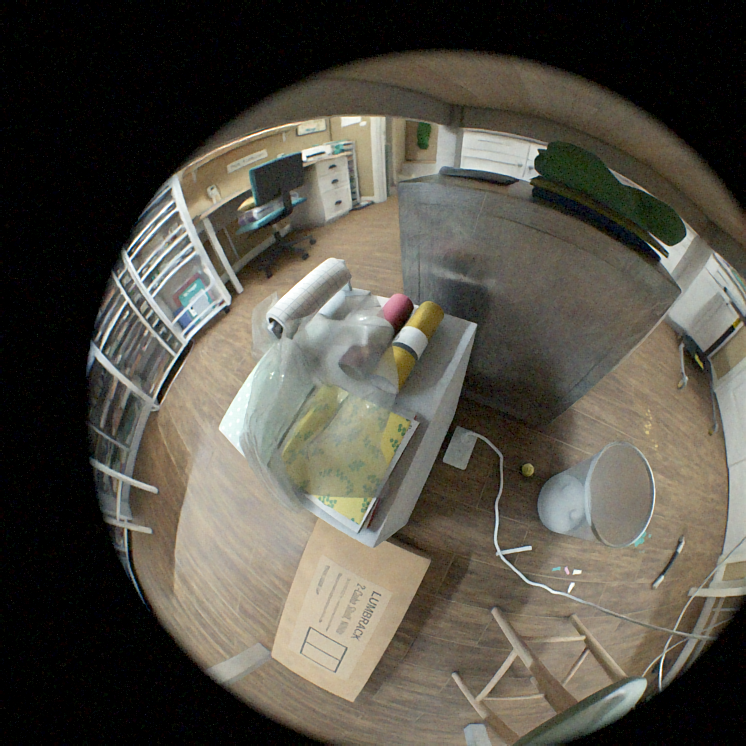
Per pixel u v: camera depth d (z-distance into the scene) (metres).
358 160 1.270
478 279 0.349
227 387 0.718
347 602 0.373
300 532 0.532
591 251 0.216
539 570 0.529
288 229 1.477
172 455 0.525
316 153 0.839
